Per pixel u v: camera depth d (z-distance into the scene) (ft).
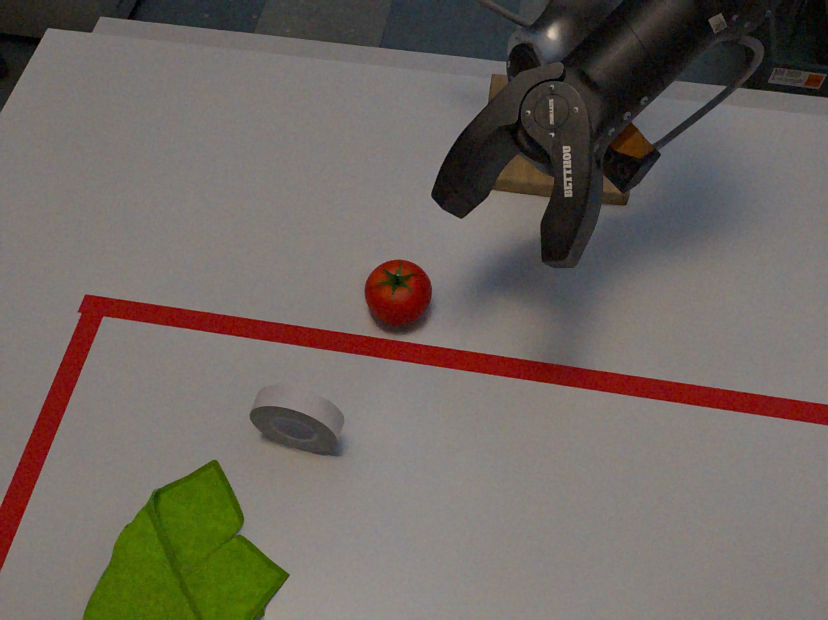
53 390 2.443
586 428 2.396
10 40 6.667
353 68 3.147
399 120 3.011
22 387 2.449
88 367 2.485
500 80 3.037
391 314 2.462
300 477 2.313
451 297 2.623
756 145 2.963
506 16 2.641
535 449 2.362
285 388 2.191
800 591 2.165
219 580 2.115
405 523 2.249
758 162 2.922
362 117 3.017
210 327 2.558
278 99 3.060
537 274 2.670
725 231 2.765
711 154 2.939
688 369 2.498
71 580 2.164
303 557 2.200
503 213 2.796
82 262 2.680
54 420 2.394
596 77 1.945
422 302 2.471
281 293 2.625
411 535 2.232
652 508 2.276
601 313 2.597
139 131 2.973
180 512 2.249
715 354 2.525
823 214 2.805
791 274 2.678
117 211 2.787
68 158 2.905
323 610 2.131
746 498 2.293
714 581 2.176
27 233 2.737
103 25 3.273
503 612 2.132
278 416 2.214
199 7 6.889
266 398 2.197
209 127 2.986
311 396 2.185
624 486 2.308
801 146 2.962
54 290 2.624
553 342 2.542
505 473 2.324
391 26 6.789
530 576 2.179
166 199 2.815
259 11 6.870
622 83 1.941
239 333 2.548
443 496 2.289
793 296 2.635
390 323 2.500
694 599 2.152
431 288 2.513
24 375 2.469
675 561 2.202
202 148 2.934
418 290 2.461
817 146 2.963
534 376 2.481
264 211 2.792
